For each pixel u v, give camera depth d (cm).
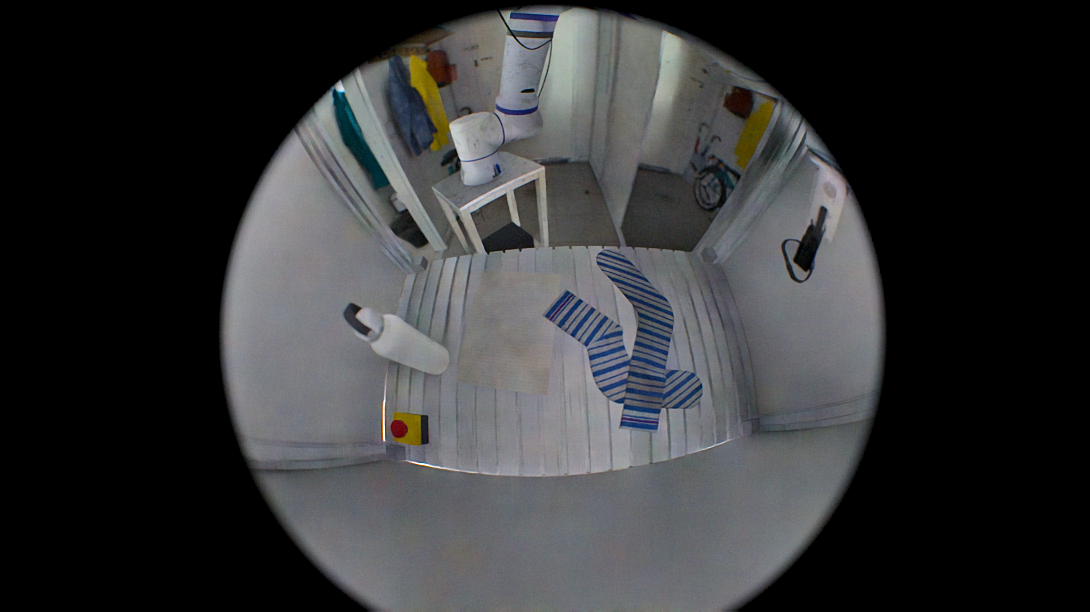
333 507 9.7
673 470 31.2
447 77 62.1
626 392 43.6
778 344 34.5
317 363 24.2
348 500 13.0
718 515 12.5
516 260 56.0
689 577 5.9
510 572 9.7
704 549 8.4
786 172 17.3
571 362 46.7
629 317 49.9
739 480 17.8
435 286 54.3
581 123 152.1
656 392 43.0
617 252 56.0
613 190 158.8
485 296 52.5
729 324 48.7
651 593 5.6
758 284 40.3
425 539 12.1
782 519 5.8
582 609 5.4
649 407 42.4
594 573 9.4
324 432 22.6
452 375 46.1
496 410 44.7
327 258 25.7
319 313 25.2
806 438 16.6
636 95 67.9
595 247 57.0
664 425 41.3
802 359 26.2
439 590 5.7
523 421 42.8
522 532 16.8
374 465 29.3
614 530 16.0
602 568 9.9
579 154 192.0
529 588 7.8
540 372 46.1
